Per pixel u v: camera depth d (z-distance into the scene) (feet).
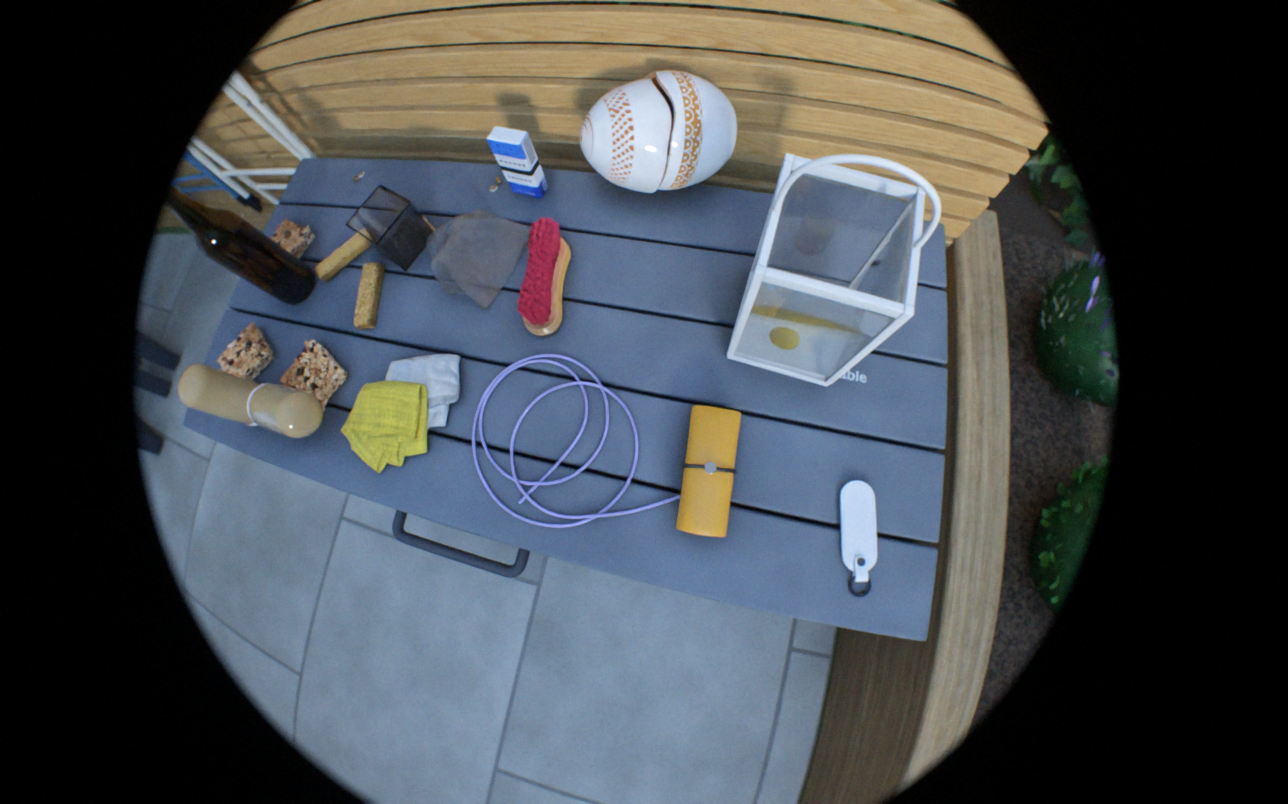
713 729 2.874
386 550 3.517
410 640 3.280
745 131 2.070
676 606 3.159
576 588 3.275
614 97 1.693
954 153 1.817
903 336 1.730
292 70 2.158
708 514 1.491
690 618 3.123
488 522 1.703
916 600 1.442
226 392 1.683
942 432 1.601
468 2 1.676
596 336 1.885
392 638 3.297
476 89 2.160
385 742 3.046
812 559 1.531
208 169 3.026
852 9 1.372
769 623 3.049
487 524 1.702
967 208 2.095
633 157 1.733
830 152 2.046
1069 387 1.998
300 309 2.127
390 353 1.980
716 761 2.803
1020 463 2.101
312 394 1.719
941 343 1.702
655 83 1.831
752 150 2.170
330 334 2.055
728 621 3.087
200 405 1.593
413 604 3.363
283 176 3.327
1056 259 2.401
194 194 3.893
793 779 2.696
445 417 1.828
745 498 1.622
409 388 1.782
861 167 2.077
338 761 3.005
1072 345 1.856
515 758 2.943
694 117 1.645
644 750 2.880
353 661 3.267
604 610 3.206
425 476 1.788
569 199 2.116
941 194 2.070
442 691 3.140
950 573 1.879
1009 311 2.347
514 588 3.323
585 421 1.767
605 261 1.989
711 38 1.648
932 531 1.503
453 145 2.625
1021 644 1.825
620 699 3.006
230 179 3.156
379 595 3.411
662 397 1.833
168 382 4.275
